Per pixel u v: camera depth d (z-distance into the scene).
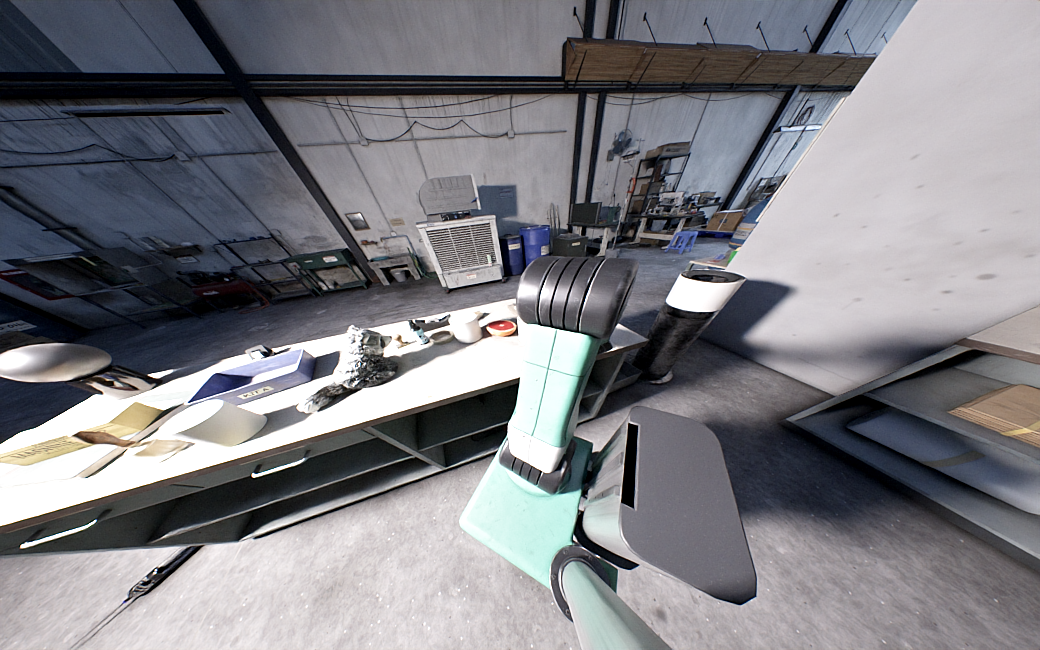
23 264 2.704
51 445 0.490
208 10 2.213
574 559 0.324
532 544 0.355
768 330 1.437
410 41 2.704
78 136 2.472
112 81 2.276
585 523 0.355
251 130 2.804
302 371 0.671
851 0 3.663
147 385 0.729
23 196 2.632
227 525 0.887
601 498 0.263
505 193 4.216
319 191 3.302
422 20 2.627
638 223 5.156
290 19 2.375
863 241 1.002
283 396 0.640
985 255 0.792
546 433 0.278
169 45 2.275
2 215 2.679
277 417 0.571
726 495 0.199
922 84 0.779
